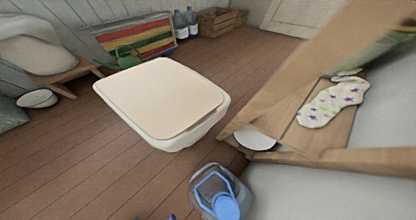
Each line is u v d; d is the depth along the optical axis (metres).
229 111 0.761
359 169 0.176
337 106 0.287
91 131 0.677
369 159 0.158
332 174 0.217
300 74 0.116
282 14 1.359
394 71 0.297
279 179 0.316
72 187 0.512
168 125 0.231
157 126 0.228
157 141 0.223
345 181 0.192
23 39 0.518
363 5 0.067
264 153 0.433
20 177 0.536
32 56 0.568
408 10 0.060
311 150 0.230
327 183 0.211
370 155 0.161
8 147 0.621
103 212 0.462
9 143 0.635
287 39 1.417
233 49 1.269
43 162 0.575
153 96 0.248
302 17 1.285
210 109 0.260
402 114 0.204
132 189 0.507
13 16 0.572
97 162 0.574
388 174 0.152
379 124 0.221
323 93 0.313
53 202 0.481
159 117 0.233
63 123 0.710
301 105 0.311
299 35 1.412
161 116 0.234
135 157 0.588
